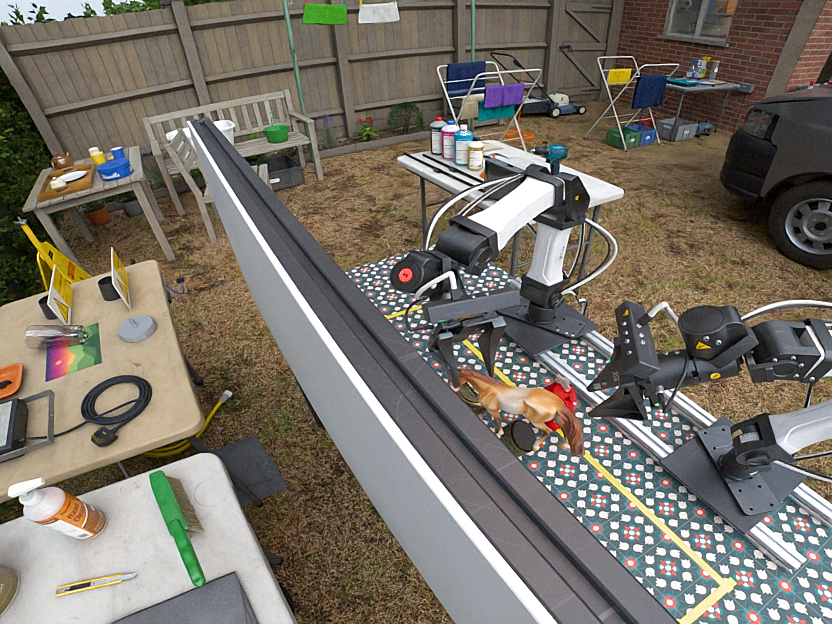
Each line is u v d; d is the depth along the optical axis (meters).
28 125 3.415
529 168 0.763
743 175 2.679
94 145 3.681
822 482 1.384
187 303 2.446
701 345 0.482
